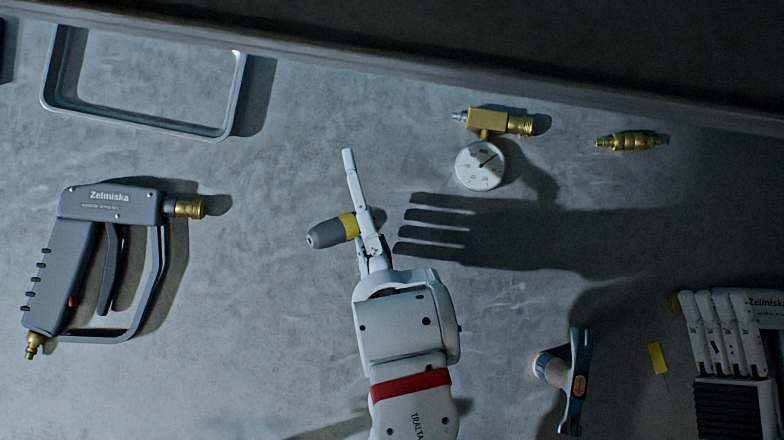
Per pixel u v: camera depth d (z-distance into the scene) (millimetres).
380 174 1401
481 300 1392
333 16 522
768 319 1350
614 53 520
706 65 520
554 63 520
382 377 1062
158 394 1385
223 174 1401
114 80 1404
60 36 1389
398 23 521
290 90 1407
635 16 521
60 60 1400
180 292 1393
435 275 1150
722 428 1088
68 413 1384
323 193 1400
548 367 1243
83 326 1390
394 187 1400
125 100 1403
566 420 1089
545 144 1403
